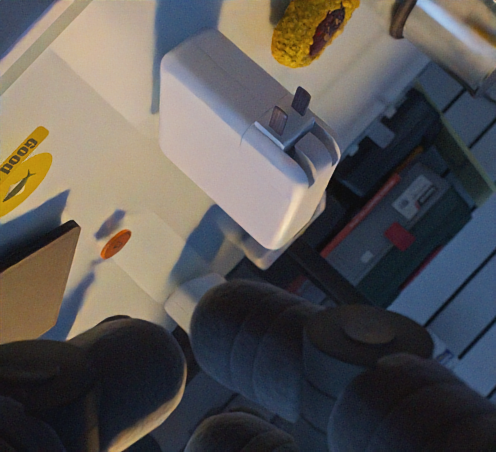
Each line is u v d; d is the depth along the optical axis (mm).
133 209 441
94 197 385
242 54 312
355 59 578
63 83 284
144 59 319
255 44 401
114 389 140
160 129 357
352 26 511
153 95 351
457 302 1905
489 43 518
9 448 117
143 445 541
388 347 124
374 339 125
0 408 123
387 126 1728
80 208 381
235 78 306
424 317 1910
